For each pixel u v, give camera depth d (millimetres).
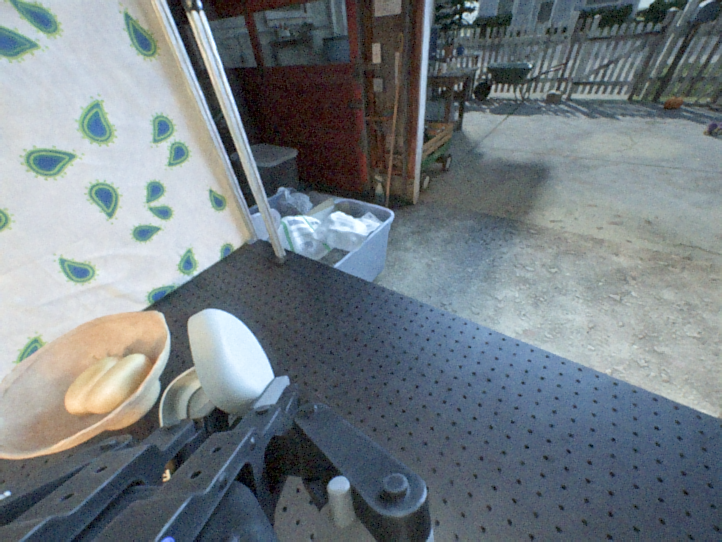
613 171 2936
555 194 2690
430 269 2044
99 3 471
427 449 414
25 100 442
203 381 110
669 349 1429
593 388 457
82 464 84
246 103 3267
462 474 387
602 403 439
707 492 351
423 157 2733
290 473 92
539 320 1629
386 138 2638
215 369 111
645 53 4491
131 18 508
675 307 1612
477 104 5593
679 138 3427
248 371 125
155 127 590
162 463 83
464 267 2032
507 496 366
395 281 1984
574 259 1985
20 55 425
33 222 492
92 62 487
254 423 93
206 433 108
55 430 413
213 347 116
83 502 59
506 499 363
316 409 96
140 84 548
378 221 1835
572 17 4757
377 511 51
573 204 2529
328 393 491
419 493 53
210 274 775
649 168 2915
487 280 1909
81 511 58
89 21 469
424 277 1987
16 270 494
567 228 2269
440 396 470
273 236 734
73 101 484
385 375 506
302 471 91
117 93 525
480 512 356
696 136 3426
